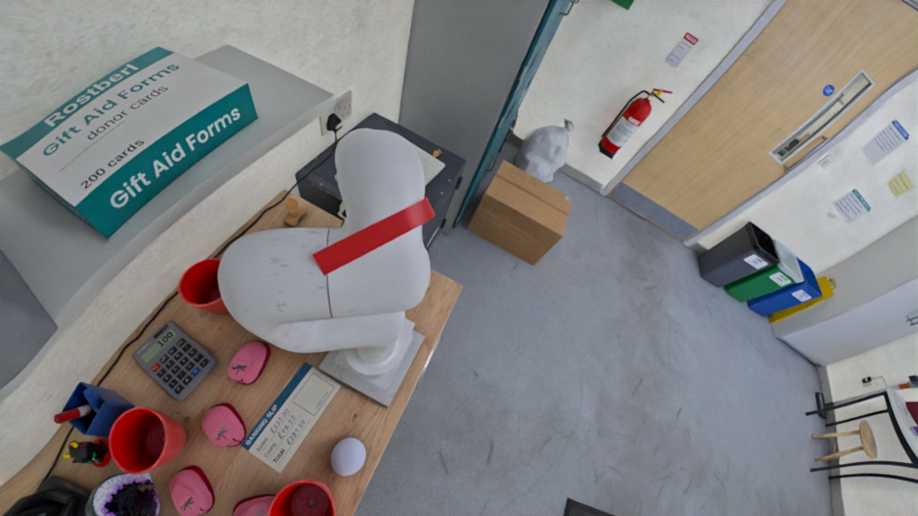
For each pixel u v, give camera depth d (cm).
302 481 41.8
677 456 146.2
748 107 161.3
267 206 74.8
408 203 23.1
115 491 32.2
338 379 58.1
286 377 56.5
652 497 130.8
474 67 98.7
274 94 40.6
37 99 21.9
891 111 114.1
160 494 39.4
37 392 31.8
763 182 188.3
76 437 37.3
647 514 125.7
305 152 80.6
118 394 44.1
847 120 134.4
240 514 40.2
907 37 93.2
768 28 128.0
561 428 137.7
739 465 153.2
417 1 88.7
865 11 94.7
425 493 108.5
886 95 110.4
